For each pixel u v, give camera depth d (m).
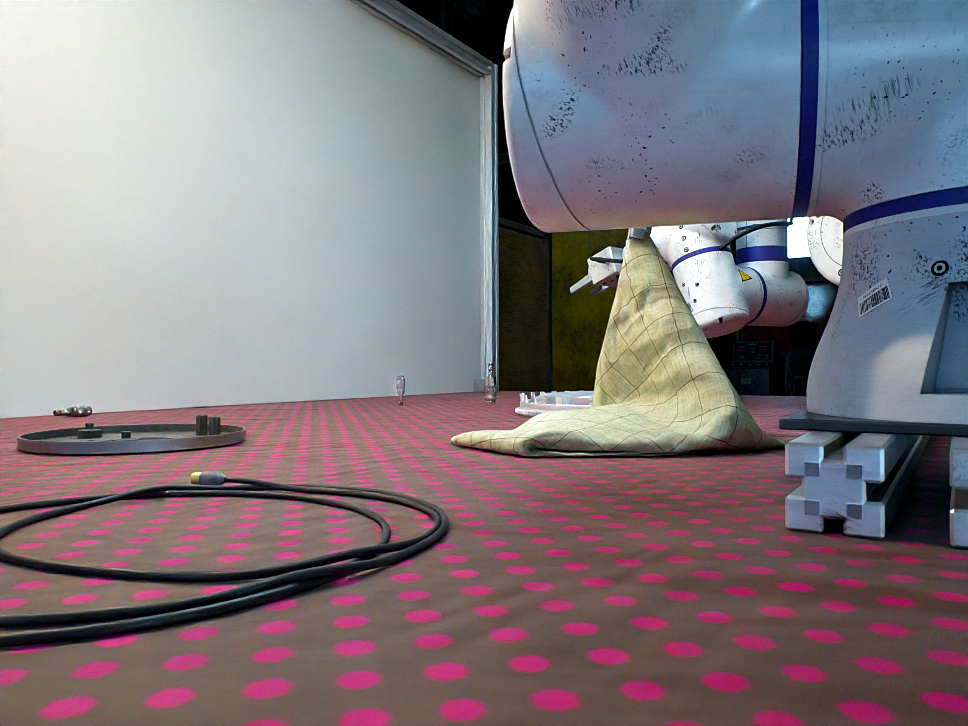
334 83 1.691
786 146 0.416
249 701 0.170
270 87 1.534
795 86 0.400
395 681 0.181
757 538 0.328
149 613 0.227
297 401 1.596
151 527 0.354
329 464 0.578
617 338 0.745
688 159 0.434
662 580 0.264
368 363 1.786
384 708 0.166
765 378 8.604
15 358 1.120
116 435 0.792
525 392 2.083
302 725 0.159
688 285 1.230
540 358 3.859
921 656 0.195
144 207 1.297
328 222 1.674
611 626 0.218
